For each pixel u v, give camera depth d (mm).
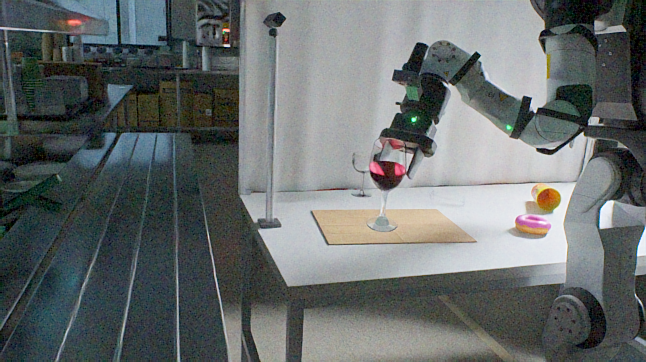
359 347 2236
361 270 1243
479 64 1057
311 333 2327
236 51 6679
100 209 1158
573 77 997
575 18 999
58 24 5716
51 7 6023
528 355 2238
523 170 2167
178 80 6043
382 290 1216
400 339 2314
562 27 1008
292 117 1833
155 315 726
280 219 1578
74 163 1560
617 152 1152
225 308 2509
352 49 1839
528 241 1493
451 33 1921
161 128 6117
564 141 1019
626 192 1123
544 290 2870
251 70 1757
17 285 792
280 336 2291
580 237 1238
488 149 2097
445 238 1472
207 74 6657
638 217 1239
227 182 4765
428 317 2517
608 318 1197
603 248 1190
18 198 1196
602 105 1128
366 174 1959
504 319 2533
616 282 1213
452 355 2210
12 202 1189
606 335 1200
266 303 2576
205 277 851
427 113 1059
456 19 1916
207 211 3926
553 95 1020
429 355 2202
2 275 822
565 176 2232
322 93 1841
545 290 2871
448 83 1094
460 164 2069
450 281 1265
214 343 666
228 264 3007
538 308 2661
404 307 2604
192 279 842
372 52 1854
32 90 2218
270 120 1439
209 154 5908
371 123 1915
